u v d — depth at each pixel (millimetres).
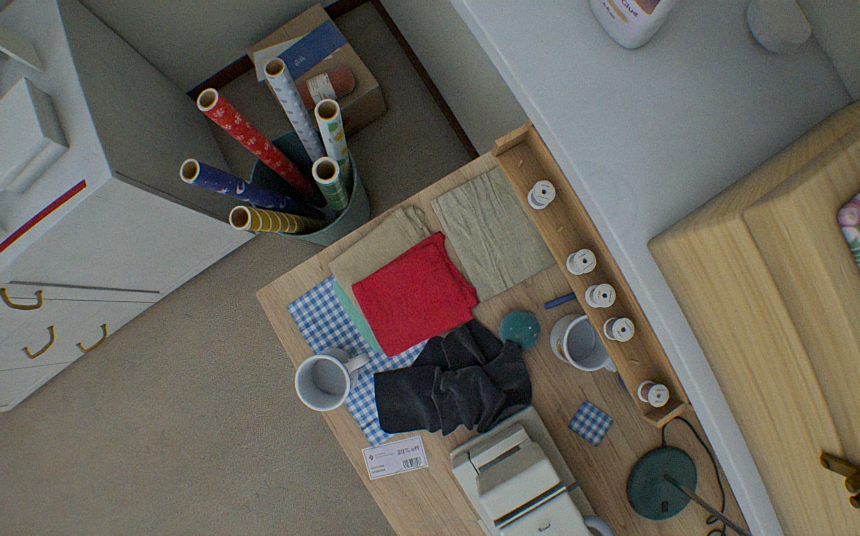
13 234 804
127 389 1676
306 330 932
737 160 298
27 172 773
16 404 1593
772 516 283
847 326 152
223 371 1679
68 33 847
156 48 1358
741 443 286
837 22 278
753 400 252
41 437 1662
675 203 297
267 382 1676
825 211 155
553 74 302
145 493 1650
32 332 1165
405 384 910
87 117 818
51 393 1674
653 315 300
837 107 301
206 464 1658
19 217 807
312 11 1529
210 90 951
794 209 155
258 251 1705
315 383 911
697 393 291
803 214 155
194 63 1540
